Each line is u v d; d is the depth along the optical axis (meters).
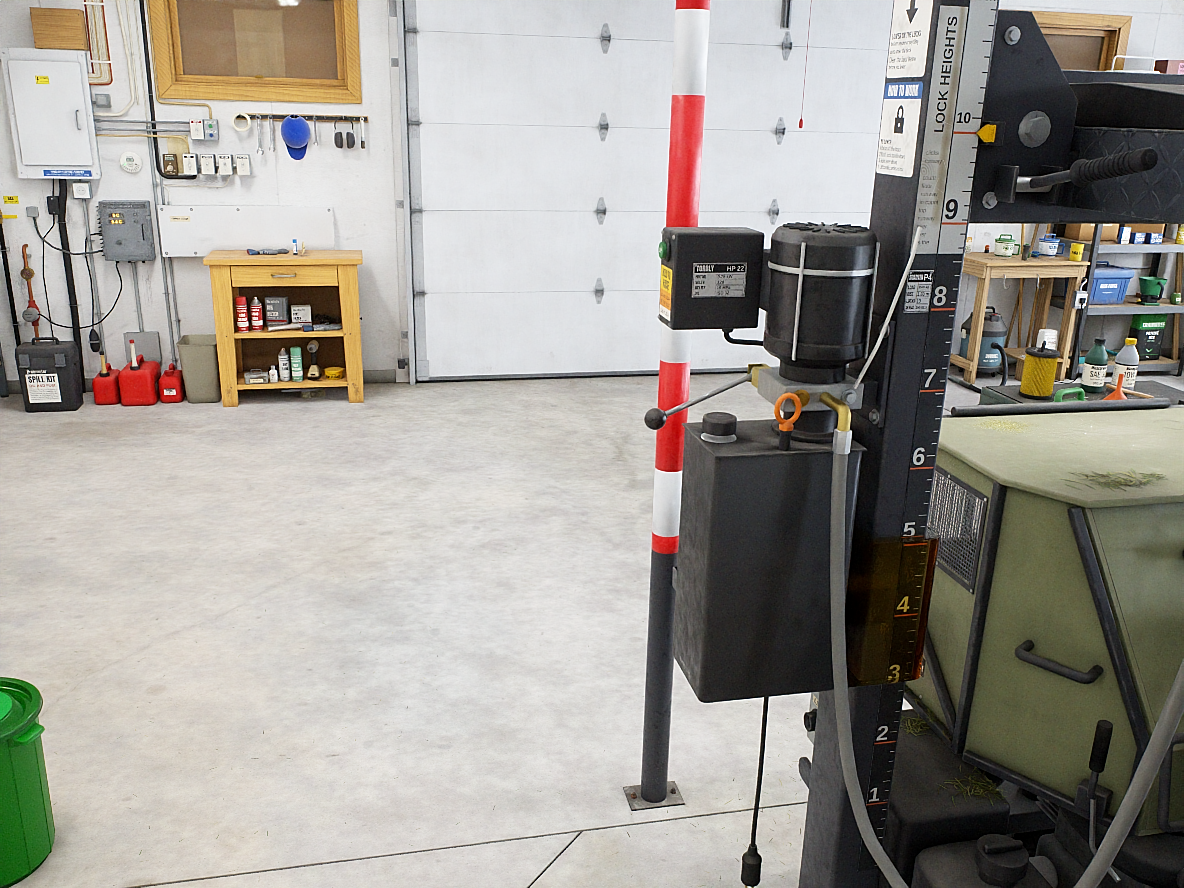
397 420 6.092
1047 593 1.775
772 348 1.532
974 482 1.885
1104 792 1.758
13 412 6.051
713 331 7.247
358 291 6.530
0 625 3.627
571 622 3.755
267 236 6.374
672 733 3.102
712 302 1.567
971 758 1.928
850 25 6.769
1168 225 7.829
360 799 2.771
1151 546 1.719
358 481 5.095
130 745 2.976
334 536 4.443
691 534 1.615
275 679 3.335
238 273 6.032
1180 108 1.351
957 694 1.974
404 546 4.362
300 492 4.932
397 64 6.296
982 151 1.469
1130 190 1.408
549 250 6.813
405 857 2.563
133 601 3.825
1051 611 1.777
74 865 2.507
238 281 6.047
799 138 6.936
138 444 5.552
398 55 6.212
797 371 1.538
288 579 4.033
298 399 6.467
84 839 2.595
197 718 3.114
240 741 3.008
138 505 4.724
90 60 5.928
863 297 1.490
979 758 1.922
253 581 4.009
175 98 6.080
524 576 4.112
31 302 6.210
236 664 3.417
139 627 3.639
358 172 6.450
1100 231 7.122
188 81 6.136
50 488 4.900
